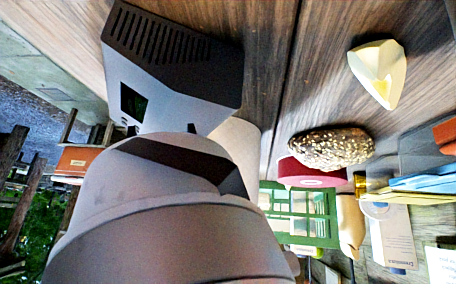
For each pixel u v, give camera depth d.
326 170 0.299
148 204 0.056
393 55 0.134
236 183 0.071
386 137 0.285
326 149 0.268
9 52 1.527
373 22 0.130
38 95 2.120
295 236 0.584
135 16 0.129
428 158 0.348
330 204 0.600
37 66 1.661
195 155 0.077
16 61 1.621
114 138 2.721
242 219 0.062
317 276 1.609
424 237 0.595
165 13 0.137
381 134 0.278
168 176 0.081
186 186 0.078
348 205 0.709
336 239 0.566
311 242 0.572
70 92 2.009
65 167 2.090
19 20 0.151
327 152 0.270
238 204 0.066
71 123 2.284
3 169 2.832
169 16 0.139
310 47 0.153
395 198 0.333
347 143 0.254
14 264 4.420
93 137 2.632
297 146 0.295
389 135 0.279
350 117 0.243
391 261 0.465
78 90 1.961
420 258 0.610
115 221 0.054
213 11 0.133
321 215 0.593
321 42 0.148
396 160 0.372
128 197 0.073
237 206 0.066
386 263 0.466
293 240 0.581
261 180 0.655
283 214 0.609
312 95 0.210
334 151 0.264
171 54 0.139
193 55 0.139
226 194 0.066
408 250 0.461
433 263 0.516
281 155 0.402
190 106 0.142
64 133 2.223
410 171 0.428
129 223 0.052
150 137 0.099
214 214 0.058
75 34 0.160
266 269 0.053
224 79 0.144
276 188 0.639
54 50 0.179
